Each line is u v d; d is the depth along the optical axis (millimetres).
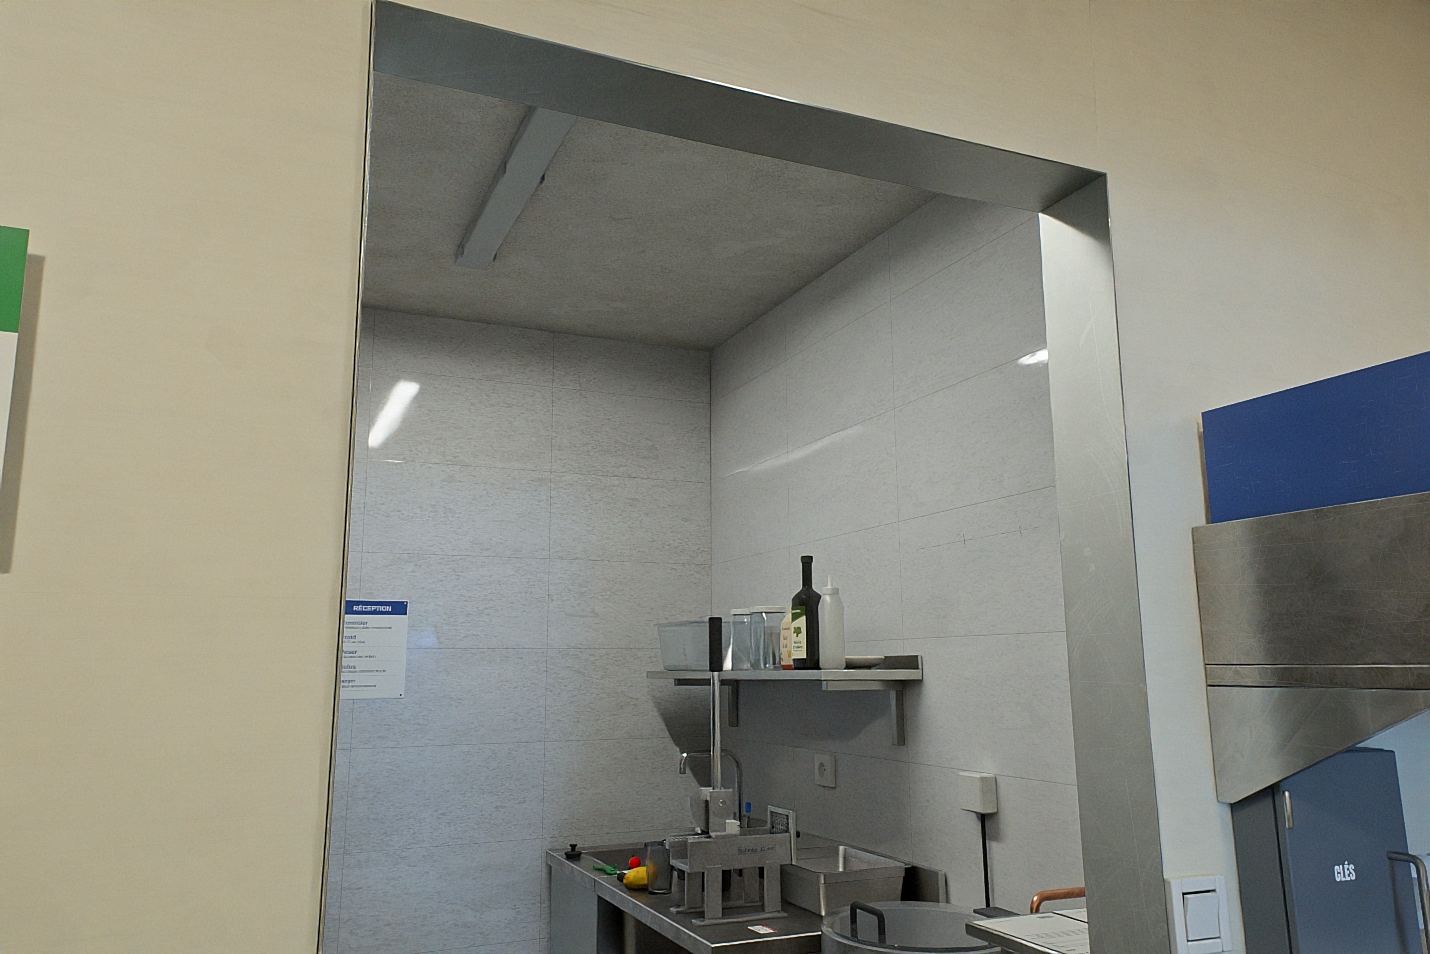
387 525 3357
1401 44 1672
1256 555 1239
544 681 3476
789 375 3326
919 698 2576
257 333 916
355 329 950
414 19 1026
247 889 844
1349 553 1137
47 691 813
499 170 2483
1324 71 1585
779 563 3302
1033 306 2290
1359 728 1116
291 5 976
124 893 812
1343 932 1215
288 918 852
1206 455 1343
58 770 808
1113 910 1262
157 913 818
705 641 3731
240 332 911
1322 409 1205
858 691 2831
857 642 2852
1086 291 1368
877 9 1260
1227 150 1471
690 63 1141
